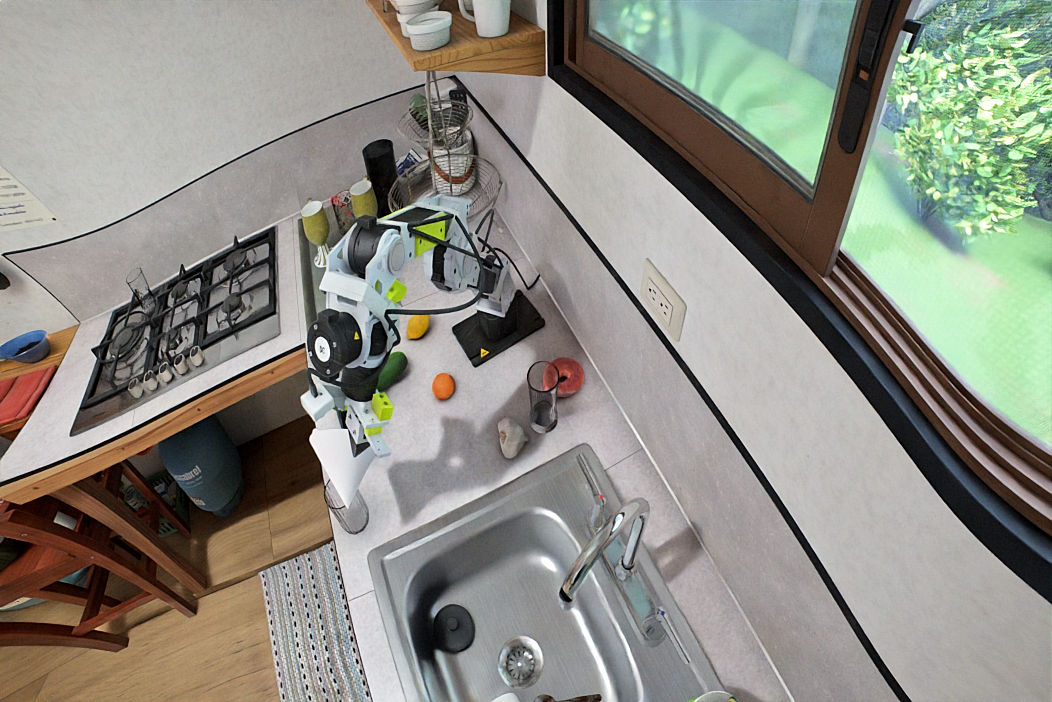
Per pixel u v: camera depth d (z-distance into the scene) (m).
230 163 1.321
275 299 1.275
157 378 1.094
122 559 1.193
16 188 1.032
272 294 1.272
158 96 1.081
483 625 0.884
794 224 0.507
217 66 1.137
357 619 0.768
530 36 0.873
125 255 1.249
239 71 1.187
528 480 0.935
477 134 1.475
